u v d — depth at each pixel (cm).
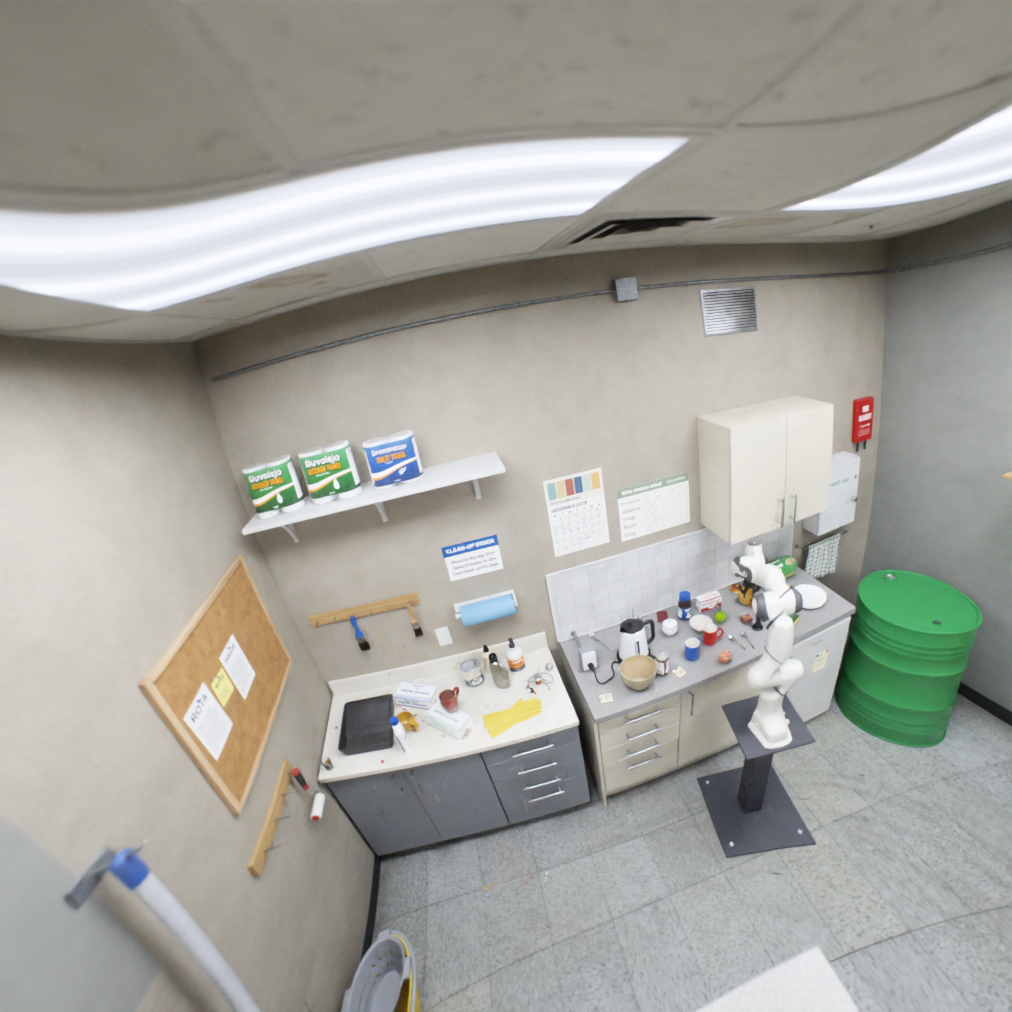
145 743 96.6
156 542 119.5
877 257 220.2
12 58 28.8
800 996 108.1
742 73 40.8
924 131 68.9
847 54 42.2
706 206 109.4
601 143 57.0
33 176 39.0
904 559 257.1
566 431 212.9
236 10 25.4
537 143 54.4
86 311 80.4
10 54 28.5
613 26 31.3
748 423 200.8
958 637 185.5
